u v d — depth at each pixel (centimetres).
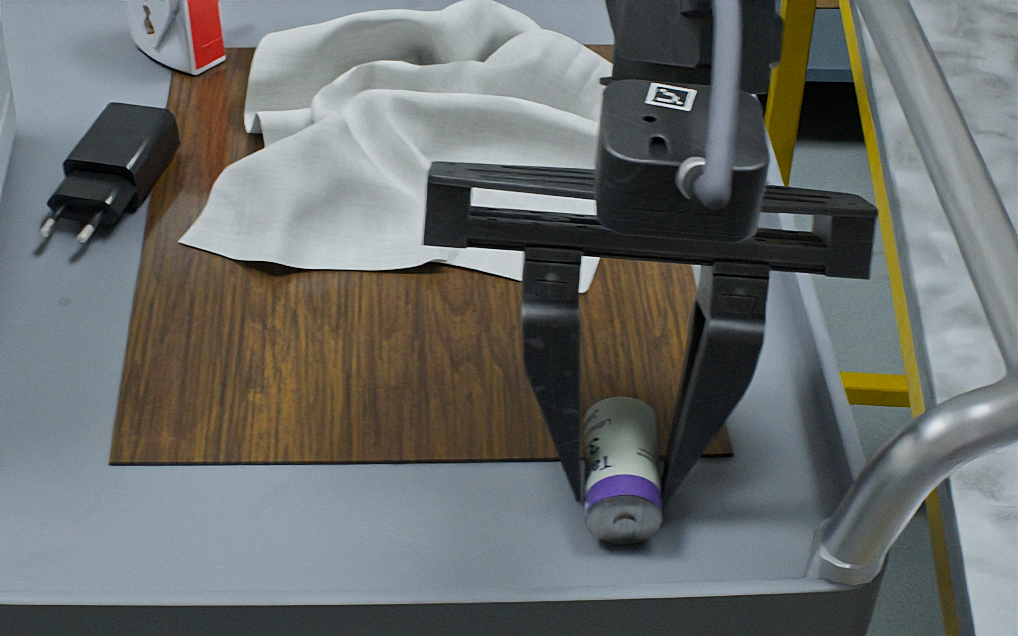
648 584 56.3
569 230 57.8
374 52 80.4
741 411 65.8
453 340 68.5
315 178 71.9
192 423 64.7
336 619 56.1
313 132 71.9
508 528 61.1
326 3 88.7
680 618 56.7
